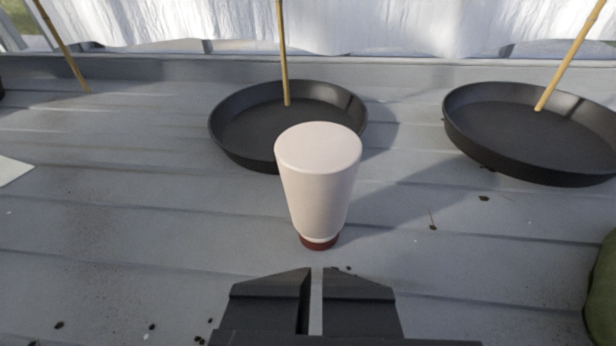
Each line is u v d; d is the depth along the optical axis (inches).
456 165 13.34
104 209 11.88
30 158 14.88
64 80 22.69
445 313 8.31
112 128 16.83
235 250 10.17
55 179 13.45
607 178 11.45
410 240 10.26
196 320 8.38
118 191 12.69
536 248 9.86
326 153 7.34
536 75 18.23
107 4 46.67
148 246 10.41
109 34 49.39
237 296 3.85
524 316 8.31
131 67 21.60
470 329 7.97
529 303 8.46
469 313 8.29
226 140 15.24
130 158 14.53
